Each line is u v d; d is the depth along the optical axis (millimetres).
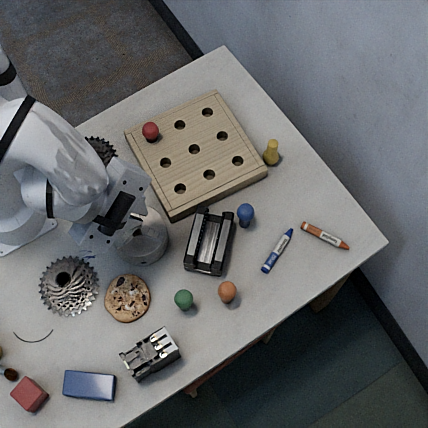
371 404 1466
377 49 967
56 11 1988
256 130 1209
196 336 1045
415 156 1026
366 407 1464
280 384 1492
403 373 1497
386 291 1427
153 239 1058
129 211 890
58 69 1886
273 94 1468
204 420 1456
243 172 1136
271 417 1458
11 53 1917
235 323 1054
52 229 1124
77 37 1938
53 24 1964
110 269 1094
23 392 958
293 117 1429
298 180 1164
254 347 1531
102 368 1021
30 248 1109
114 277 1088
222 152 1153
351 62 1064
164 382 1012
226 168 1139
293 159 1183
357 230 1123
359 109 1126
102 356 1030
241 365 1512
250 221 1131
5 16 1985
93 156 757
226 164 1142
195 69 1269
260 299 1071
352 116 1165
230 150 1154
